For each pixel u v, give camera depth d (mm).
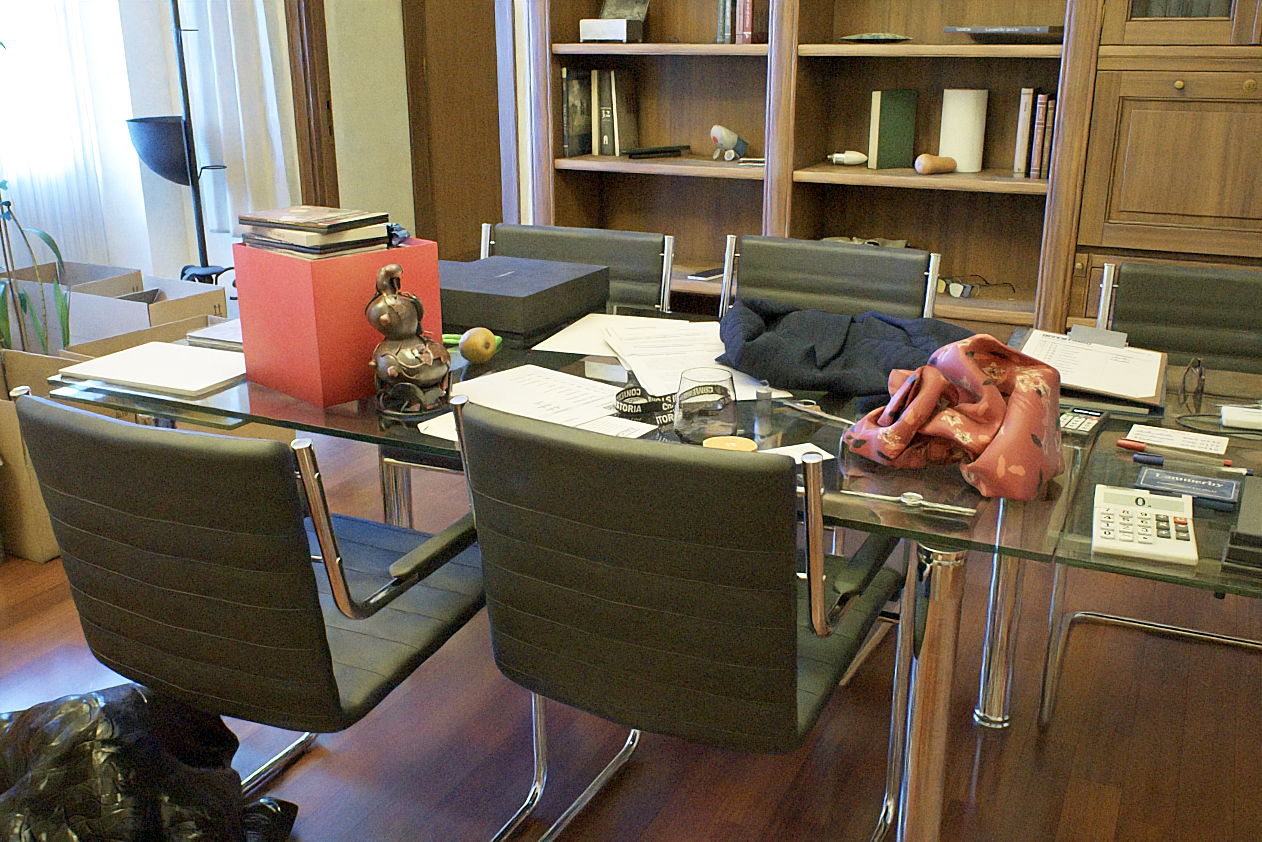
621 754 2181
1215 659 2560
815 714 1574
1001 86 3476
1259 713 2358
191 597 1521
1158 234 3100
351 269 1792
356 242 1813
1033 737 2279
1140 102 3041
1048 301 3257
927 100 3579
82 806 1784
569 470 1440
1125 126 3072
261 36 4498
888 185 3374
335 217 1819
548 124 3784
